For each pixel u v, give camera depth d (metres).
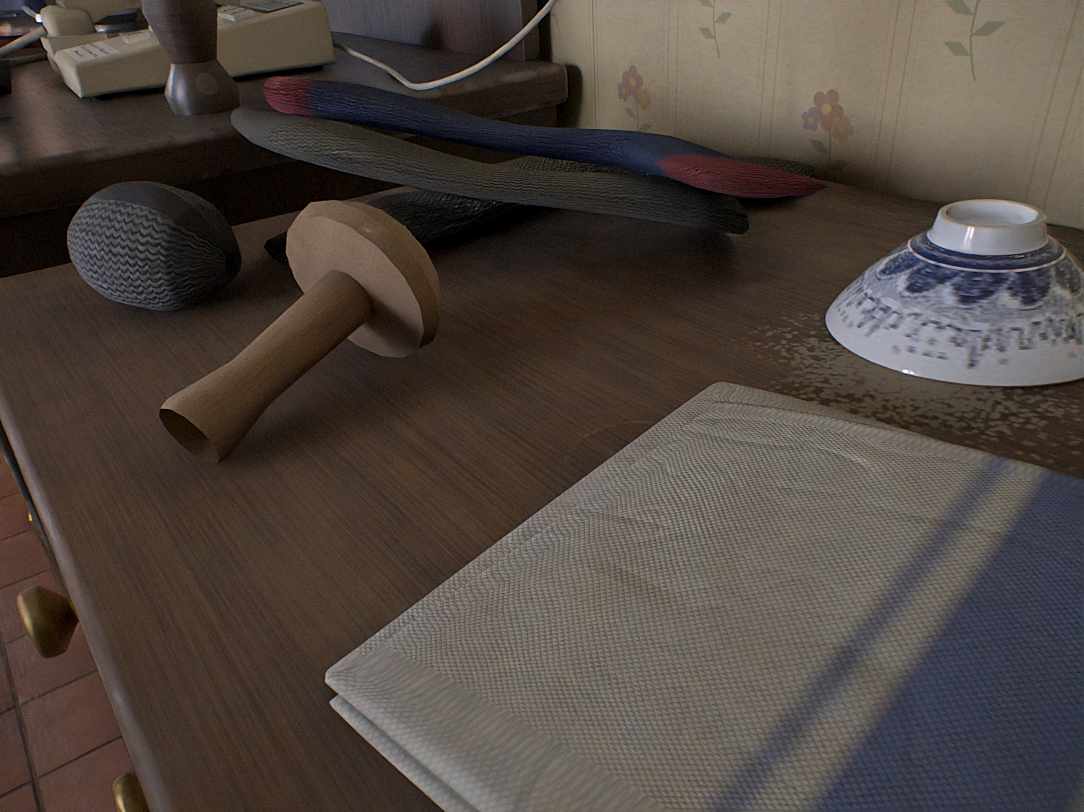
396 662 0.201
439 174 0.422
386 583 0.245
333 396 0.345
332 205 0.327
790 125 0.559
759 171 0.375
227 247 0.419
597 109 0.705
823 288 0.401
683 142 0.454
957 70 0.464
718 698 0.183
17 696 1.383
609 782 0.168
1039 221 0.320
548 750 0.175
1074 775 0.162
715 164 0.385
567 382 0.341
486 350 0.372
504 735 0.179
